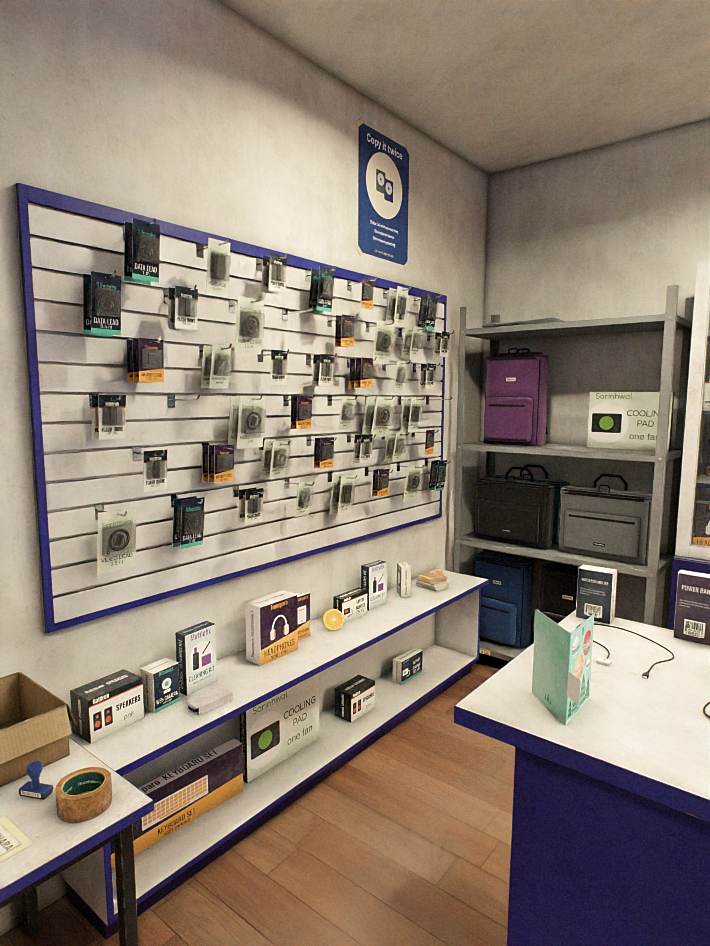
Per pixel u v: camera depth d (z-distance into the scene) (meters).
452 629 3.106
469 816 2.002
